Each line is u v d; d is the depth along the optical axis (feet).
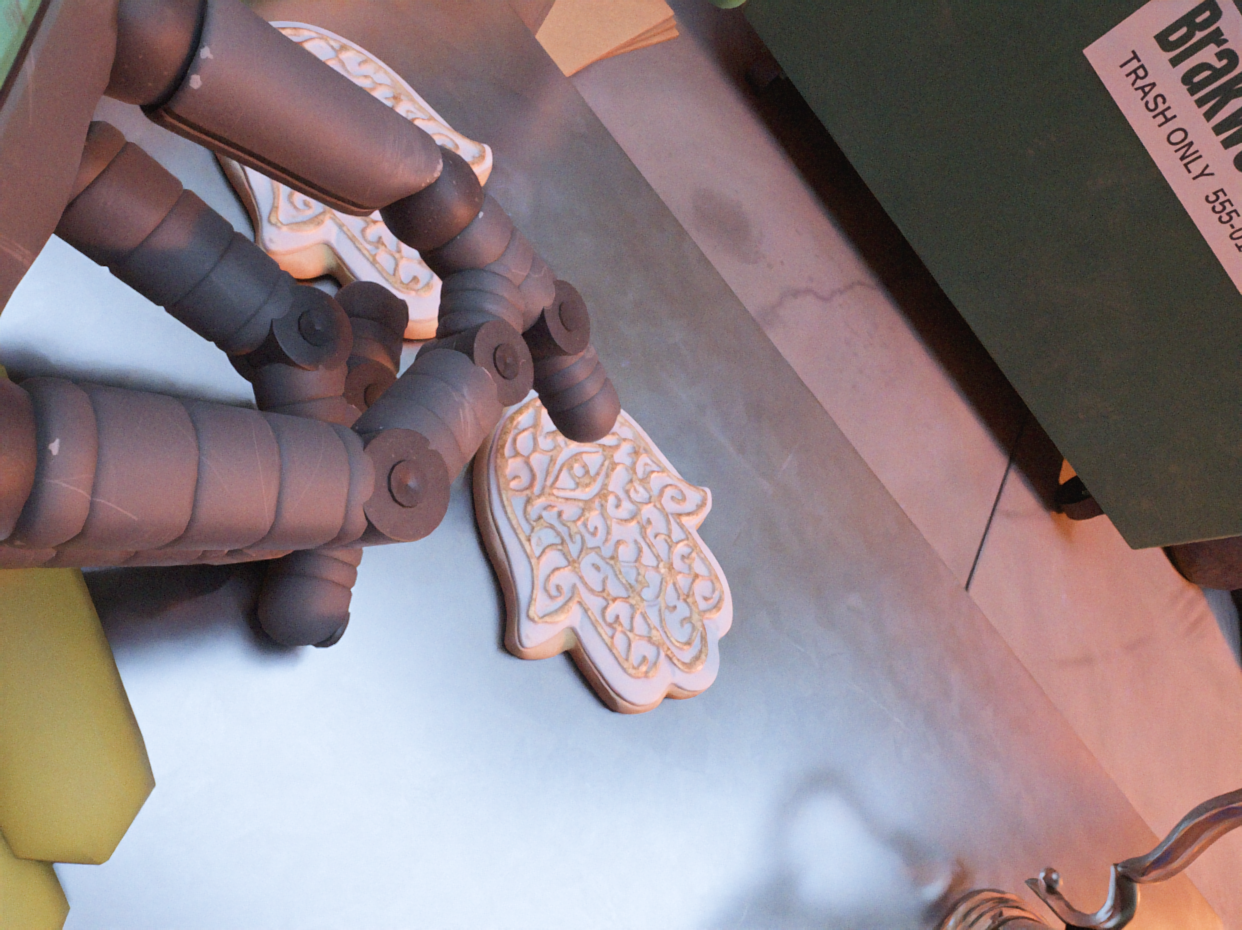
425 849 0.507
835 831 0.726
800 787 0.719
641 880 0.591
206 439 0.273
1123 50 4.260
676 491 0.715
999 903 0.804
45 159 0.238
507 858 0.537
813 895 0.684
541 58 0.870
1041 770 0.965
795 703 0.753
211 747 0.457
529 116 0.824
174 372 0.518
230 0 0.307
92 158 0.361
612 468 0.674
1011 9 4.451
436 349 0.414
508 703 0.577
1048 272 5.218
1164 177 4.507
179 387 0.517
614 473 0.677
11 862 0.363
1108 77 4.373
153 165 0.389
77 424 0.238
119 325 0.508
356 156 0.358
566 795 0.579
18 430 0.225
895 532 0.958
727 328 0.900
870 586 0.889
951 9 4.626
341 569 0.453
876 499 0.958
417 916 0.490
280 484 0.296
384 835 0.495
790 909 0.664
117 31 0.275
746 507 0.811
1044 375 5.679
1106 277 5.022
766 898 0.653
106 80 0.275
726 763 0.678
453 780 0.533
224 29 0.299
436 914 0.497
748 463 0.837
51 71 0.237
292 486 0.299
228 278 0.413
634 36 5.089
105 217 0.370
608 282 0.806
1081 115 4.563
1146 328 5.067
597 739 0.611
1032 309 5.435
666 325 0.837
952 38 4.715
